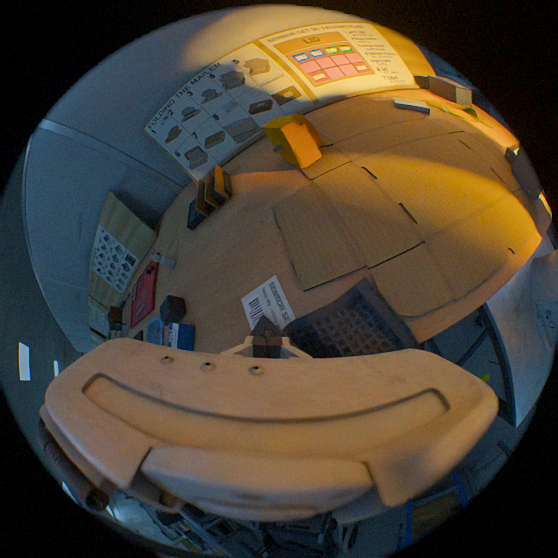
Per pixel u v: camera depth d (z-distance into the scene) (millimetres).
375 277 140
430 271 110
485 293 69
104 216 414
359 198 161
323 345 144
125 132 209
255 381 57
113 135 188
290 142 168
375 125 156
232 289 237
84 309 959
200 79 150
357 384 53
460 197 86
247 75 164
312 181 201
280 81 185
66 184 183
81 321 1118
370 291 133
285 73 162
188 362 64
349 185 170
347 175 173
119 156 272
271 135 188
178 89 158
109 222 442
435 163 103
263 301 204
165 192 516
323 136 210
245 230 251
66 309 801
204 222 334
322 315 147
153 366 55
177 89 157
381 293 134
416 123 110
